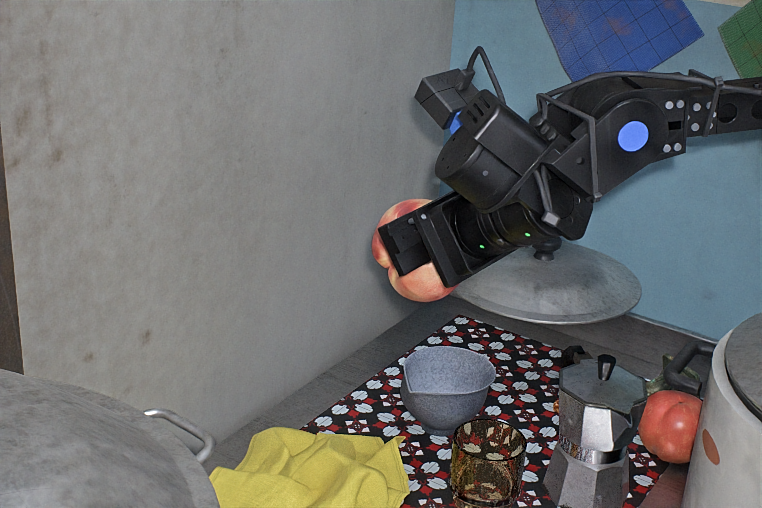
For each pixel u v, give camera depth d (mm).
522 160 786
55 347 987
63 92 912
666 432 1179
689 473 994
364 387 1326
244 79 1112
